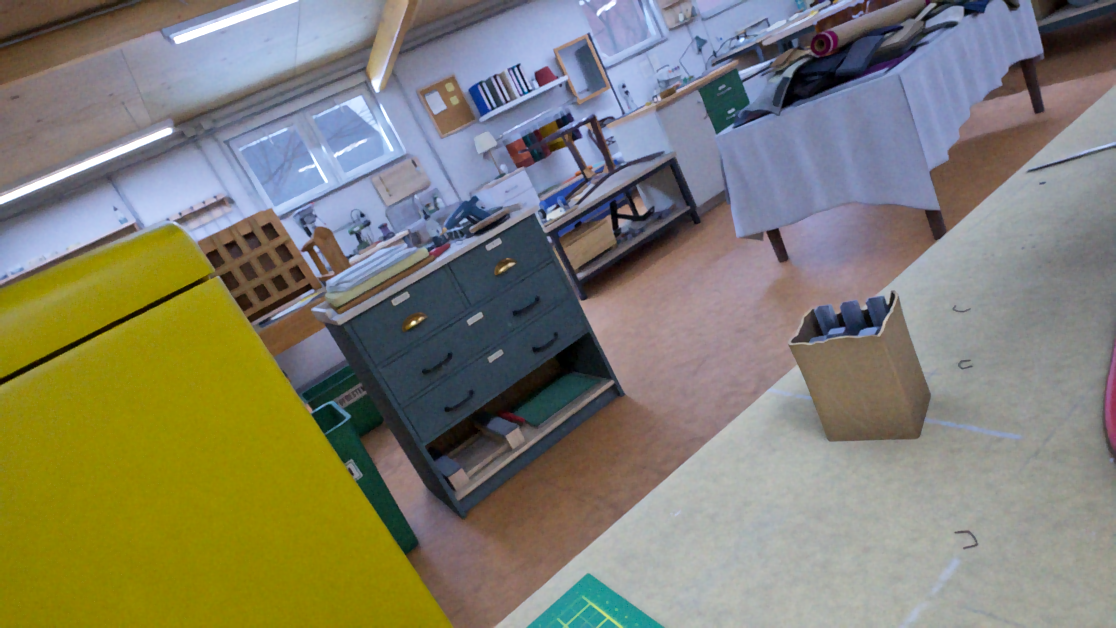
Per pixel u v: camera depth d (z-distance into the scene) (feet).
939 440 1.617
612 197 14.678
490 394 8.205
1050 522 1.273
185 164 17.810
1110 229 2.113
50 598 3.393
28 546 3.364
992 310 2.014
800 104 9.276
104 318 3.744
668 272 13.409
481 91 20.913
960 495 1.435
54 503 3.464
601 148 14.673
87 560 3.524
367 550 4.612
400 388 7.664
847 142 8.934
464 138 21.557
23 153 14.717
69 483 3.521
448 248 8.348
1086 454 1.376
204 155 17.956
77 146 15.776
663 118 15.583
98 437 3.641
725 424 7.282
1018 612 1.144
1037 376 1.659
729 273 11.664
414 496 9.332
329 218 19.639
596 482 7.434
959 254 2.440
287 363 19.219
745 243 12.790
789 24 24.966
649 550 1.750
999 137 11.547
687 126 15.930
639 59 24.715
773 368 7.908
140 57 13.843
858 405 1.705
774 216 10.392
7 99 12.632
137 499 3.724
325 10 16.413
